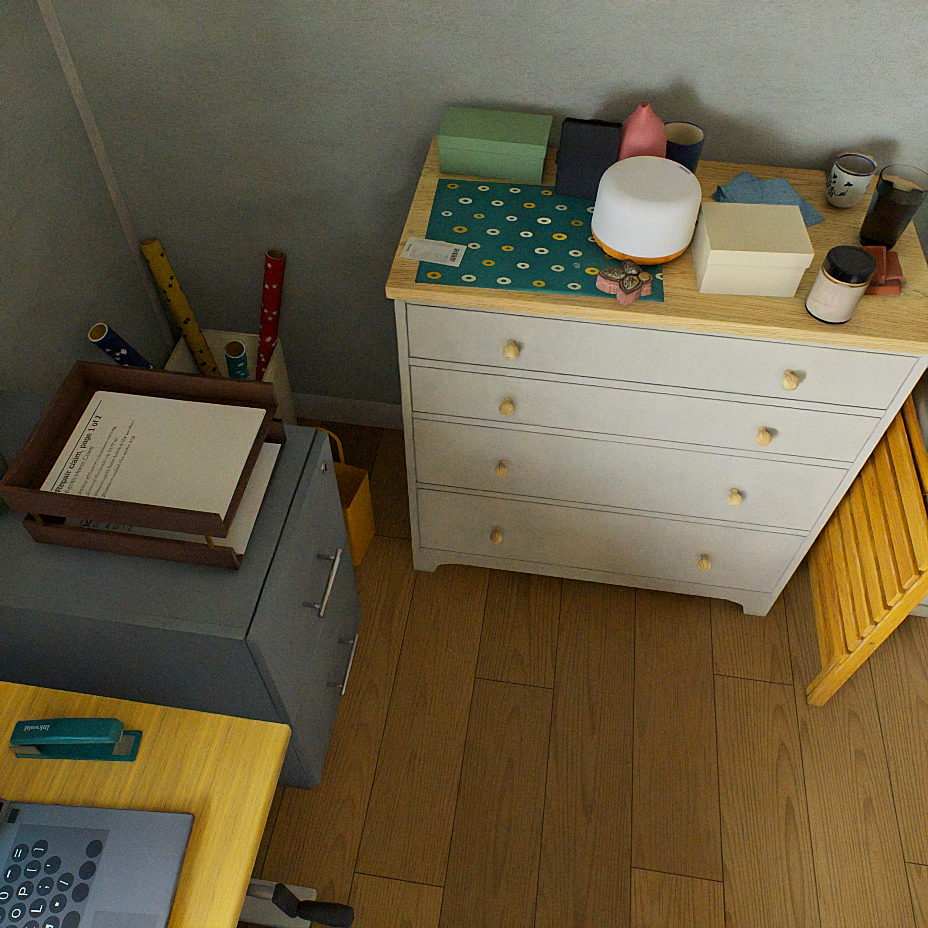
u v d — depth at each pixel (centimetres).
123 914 87.3
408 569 201.2
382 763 171.6
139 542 117.3
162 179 176.8
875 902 156.0
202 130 165.9
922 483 141.0
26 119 146.9
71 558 121.0
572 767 171.4
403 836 162.7
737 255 122.7
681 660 186.7
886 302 128.0
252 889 94.9
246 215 181.0
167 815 93.6
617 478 161.0
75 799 95.8
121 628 116.2
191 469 119.3
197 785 96.9
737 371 134.3
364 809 165.8
